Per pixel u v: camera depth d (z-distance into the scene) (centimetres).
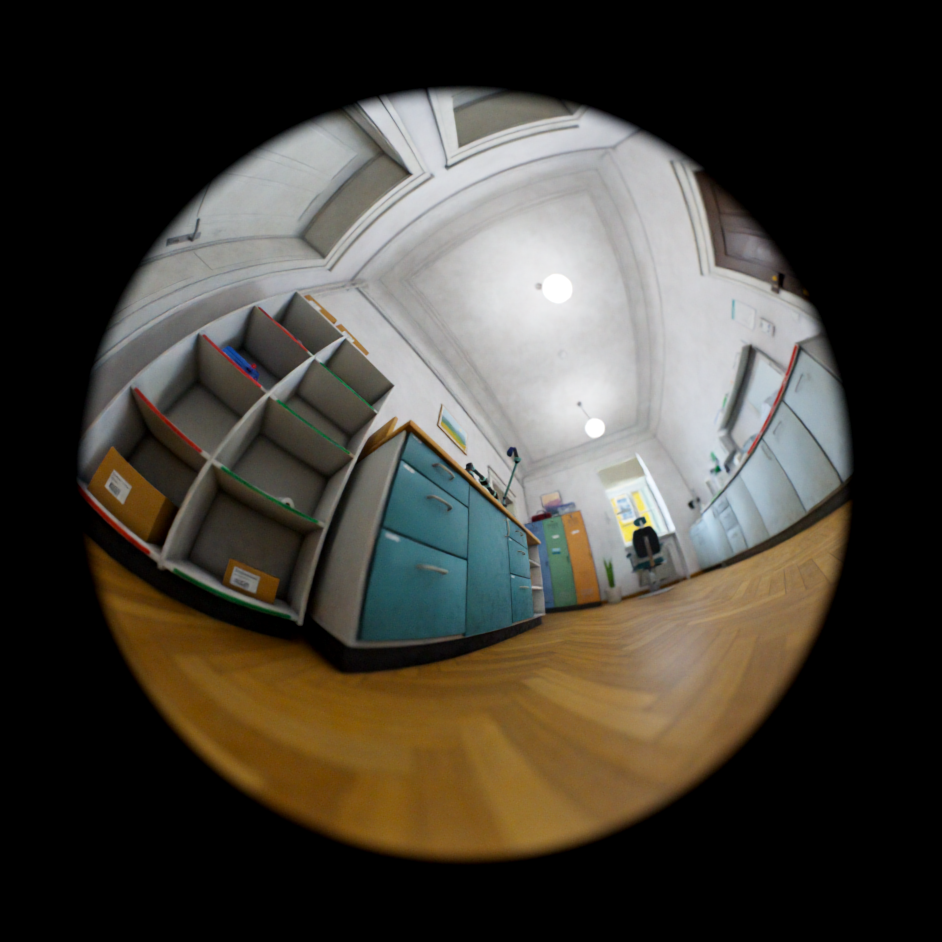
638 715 9.5
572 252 133.3
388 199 52.2
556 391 308.9
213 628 15.6
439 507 79.4
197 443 37.6
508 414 356.7
